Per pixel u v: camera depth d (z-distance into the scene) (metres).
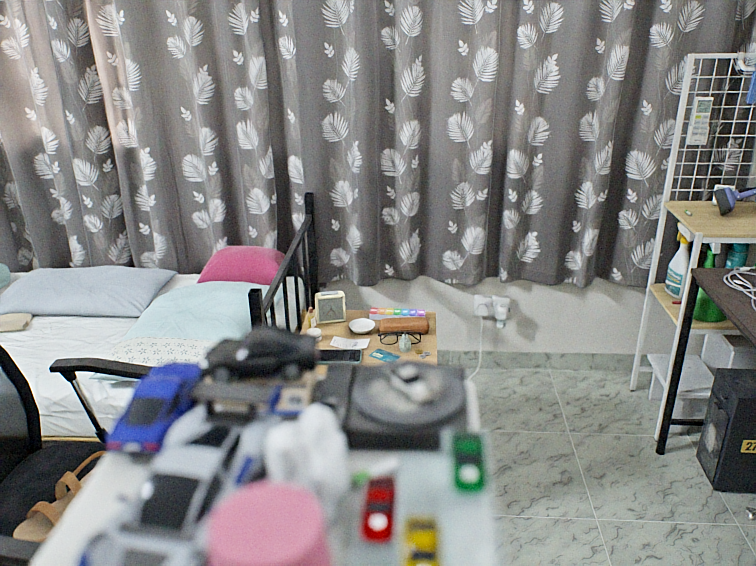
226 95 2.492
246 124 2.491
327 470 0.575
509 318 2.850
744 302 1.882
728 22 2.188
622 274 2.656
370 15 2.259
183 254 2.743
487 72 2.323
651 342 2.851
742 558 1.965
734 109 2.362
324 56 2.354
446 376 0.760
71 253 2.799
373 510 0.571
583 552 1.995
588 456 2.395
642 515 2.128
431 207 2.628
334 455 0.591
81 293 2.384
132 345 1.978
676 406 2.457
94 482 0.662
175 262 2.739
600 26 2.268
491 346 2.915
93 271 2.561
